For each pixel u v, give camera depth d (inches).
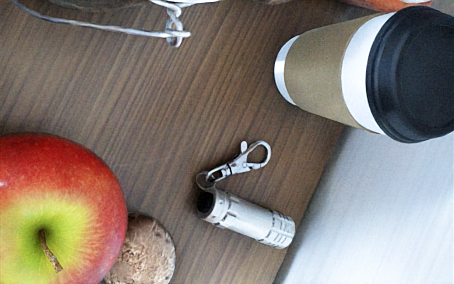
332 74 11.32
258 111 13.74
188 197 13.09
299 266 15.01
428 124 10.66
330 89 11.48
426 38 10.39
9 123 10.99
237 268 14.00
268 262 14.44
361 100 10.72
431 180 12.95
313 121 14.60
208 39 12.85
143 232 11.25
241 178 13.74
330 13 14.44
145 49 12.15
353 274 13.50
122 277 11.24
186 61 12.65
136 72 12.11
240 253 13.99
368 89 10.37
